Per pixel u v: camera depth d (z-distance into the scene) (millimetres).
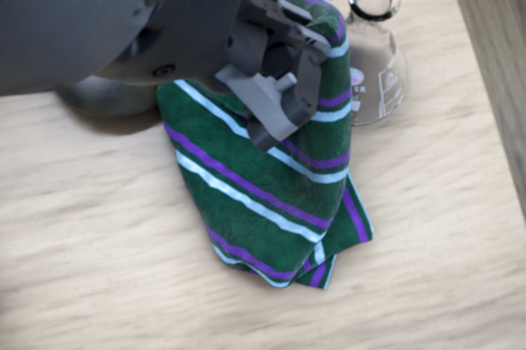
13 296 525
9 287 526
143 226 538
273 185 522
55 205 540
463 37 576
